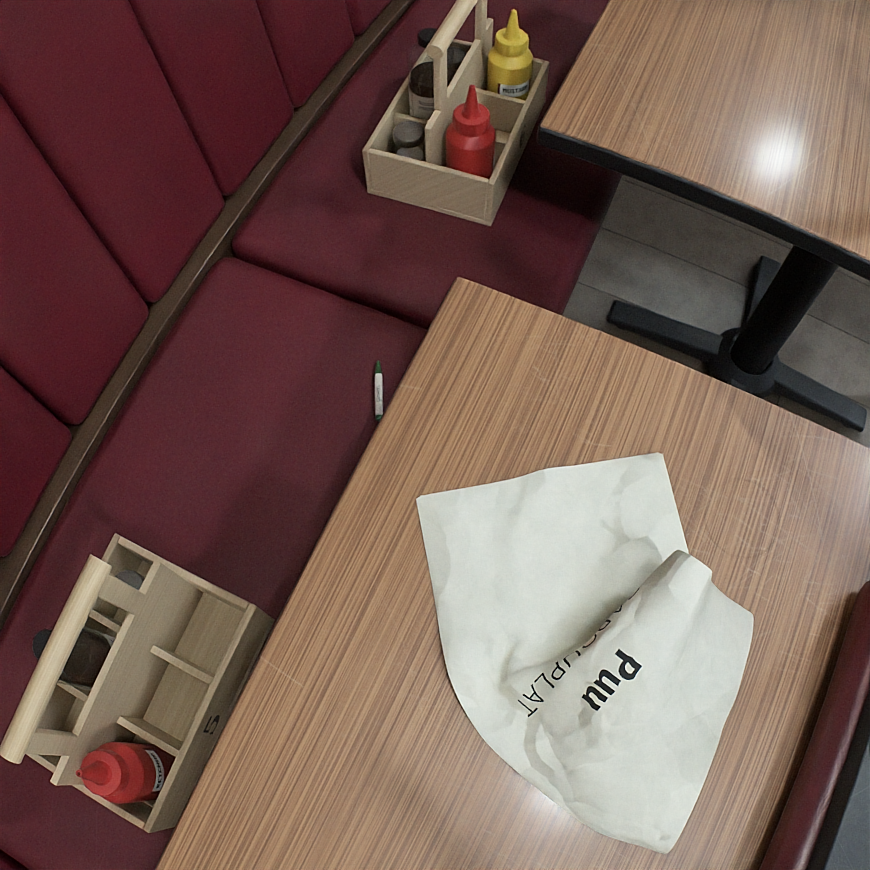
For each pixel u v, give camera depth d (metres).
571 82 0.730
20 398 0.763
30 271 0.715
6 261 0.679
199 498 0.862
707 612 0.495
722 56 0.751
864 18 0.791
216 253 1.006
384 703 0.514
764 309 1.209
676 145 0.696
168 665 0.782
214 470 0.874
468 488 0.569
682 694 0.486
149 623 0.703
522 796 0.488
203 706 0.693
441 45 0.784
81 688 0.685
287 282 0.970
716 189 0.676
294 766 0.498
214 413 0.901
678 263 1.531
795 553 0.545
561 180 1.022
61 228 0.734
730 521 0.557
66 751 0.606
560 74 1.106
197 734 0.690
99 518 0.854
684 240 1.553
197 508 0.857
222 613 0.804
